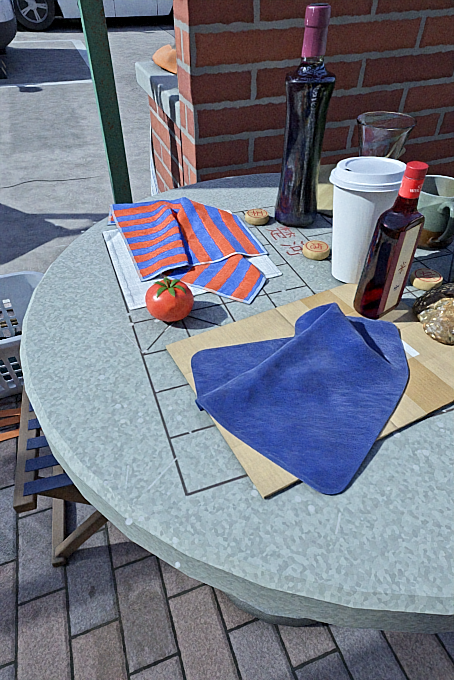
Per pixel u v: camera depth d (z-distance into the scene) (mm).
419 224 474
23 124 3508
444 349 502
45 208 2414
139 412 440
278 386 449
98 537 1074
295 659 895
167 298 514
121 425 428
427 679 875
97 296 586
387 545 343
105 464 396
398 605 318
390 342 507
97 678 875
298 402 438
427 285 587
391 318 544
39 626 939
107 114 1027
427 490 378
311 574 327
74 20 7866
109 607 963
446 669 887
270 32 862
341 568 331
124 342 518
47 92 4243
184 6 810
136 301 575
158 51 1278
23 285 1498
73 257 660
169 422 430
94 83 986
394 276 500
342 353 477
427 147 1151
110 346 513
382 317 545
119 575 1010
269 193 831
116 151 1082
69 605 967
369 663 892
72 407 445
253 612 938
